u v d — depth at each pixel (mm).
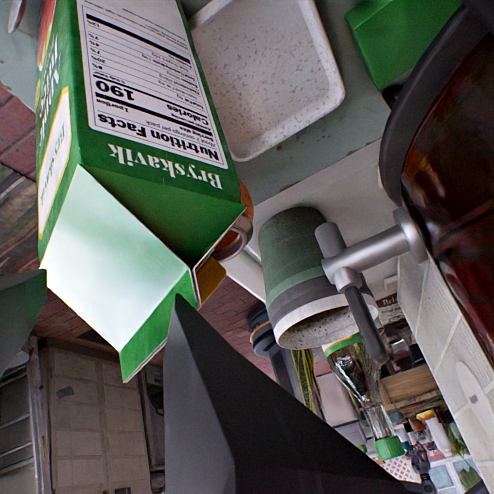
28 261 1816
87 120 142
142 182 141
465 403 605
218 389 65
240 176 418
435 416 2555
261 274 662
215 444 56
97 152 137
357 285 225
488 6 139
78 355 2631
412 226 205
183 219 151
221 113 342
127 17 193
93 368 2696
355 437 4617
